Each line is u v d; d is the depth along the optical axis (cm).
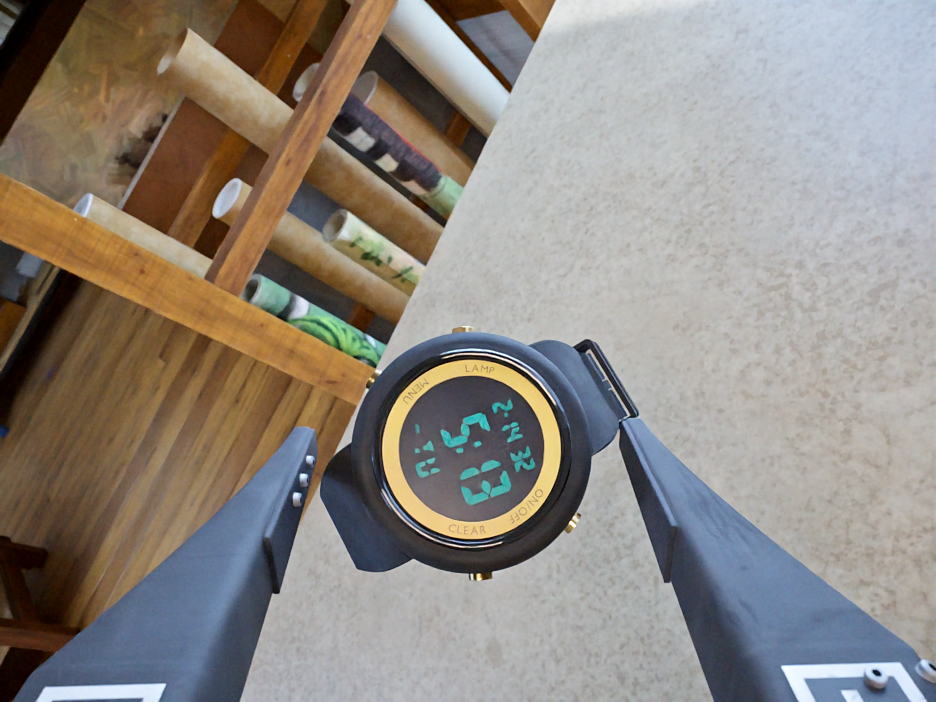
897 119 45.2
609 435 15.1
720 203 51.8
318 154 121.7
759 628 9.6
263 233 101.0
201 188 120.3
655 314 51.6
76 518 313.5
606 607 44.9
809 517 39.1
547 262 61.4
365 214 132.6
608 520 47.3
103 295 423.8
